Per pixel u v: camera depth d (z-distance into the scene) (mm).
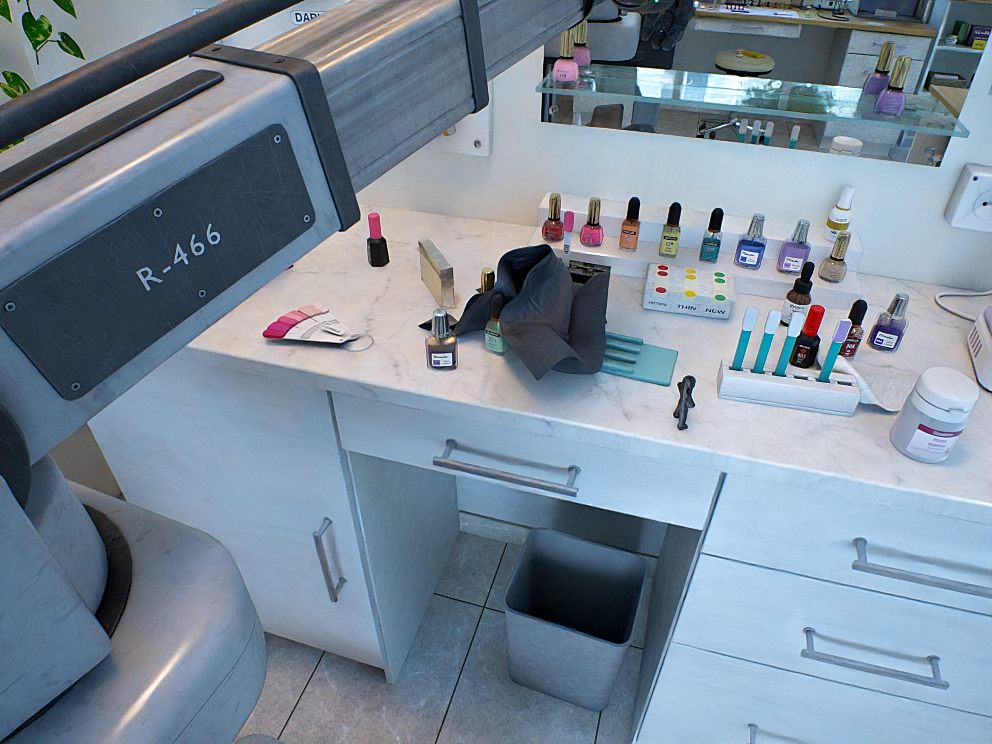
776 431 717
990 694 826
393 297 938
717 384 775
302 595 1207
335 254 1043
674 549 1162
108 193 261
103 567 333
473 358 822
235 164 303
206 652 316
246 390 897
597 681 1235
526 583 1368
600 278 816
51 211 248
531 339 749
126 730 281
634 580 1313
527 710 1328
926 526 695
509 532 1639
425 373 798
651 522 1453
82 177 264
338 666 1401
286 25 1023
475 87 434
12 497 234
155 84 329
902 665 841
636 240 978
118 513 378
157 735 288
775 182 968
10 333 248
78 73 271
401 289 956
